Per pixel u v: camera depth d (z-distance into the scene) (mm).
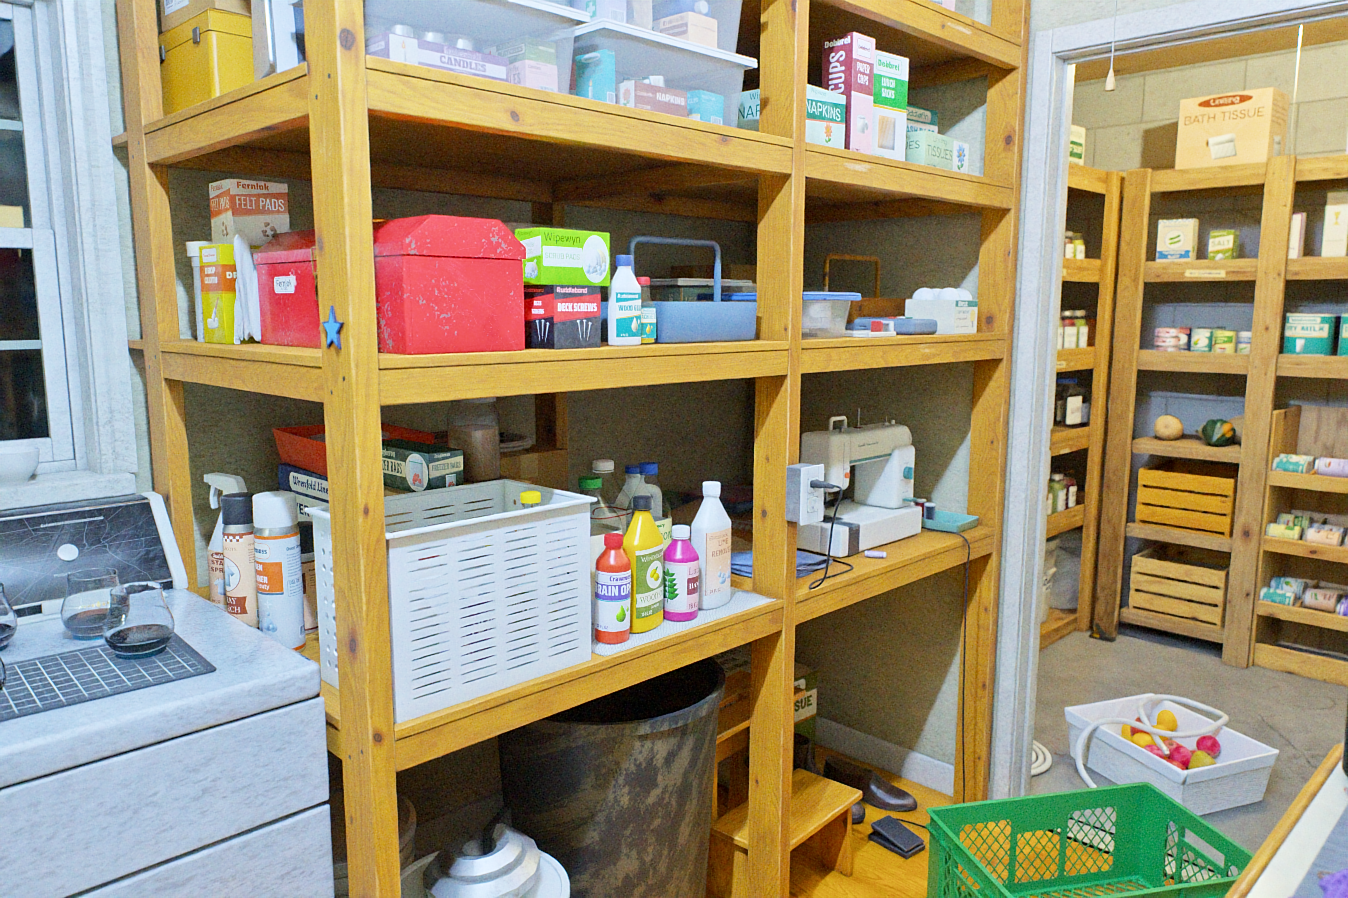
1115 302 4502
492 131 1396
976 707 2703
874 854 2540
